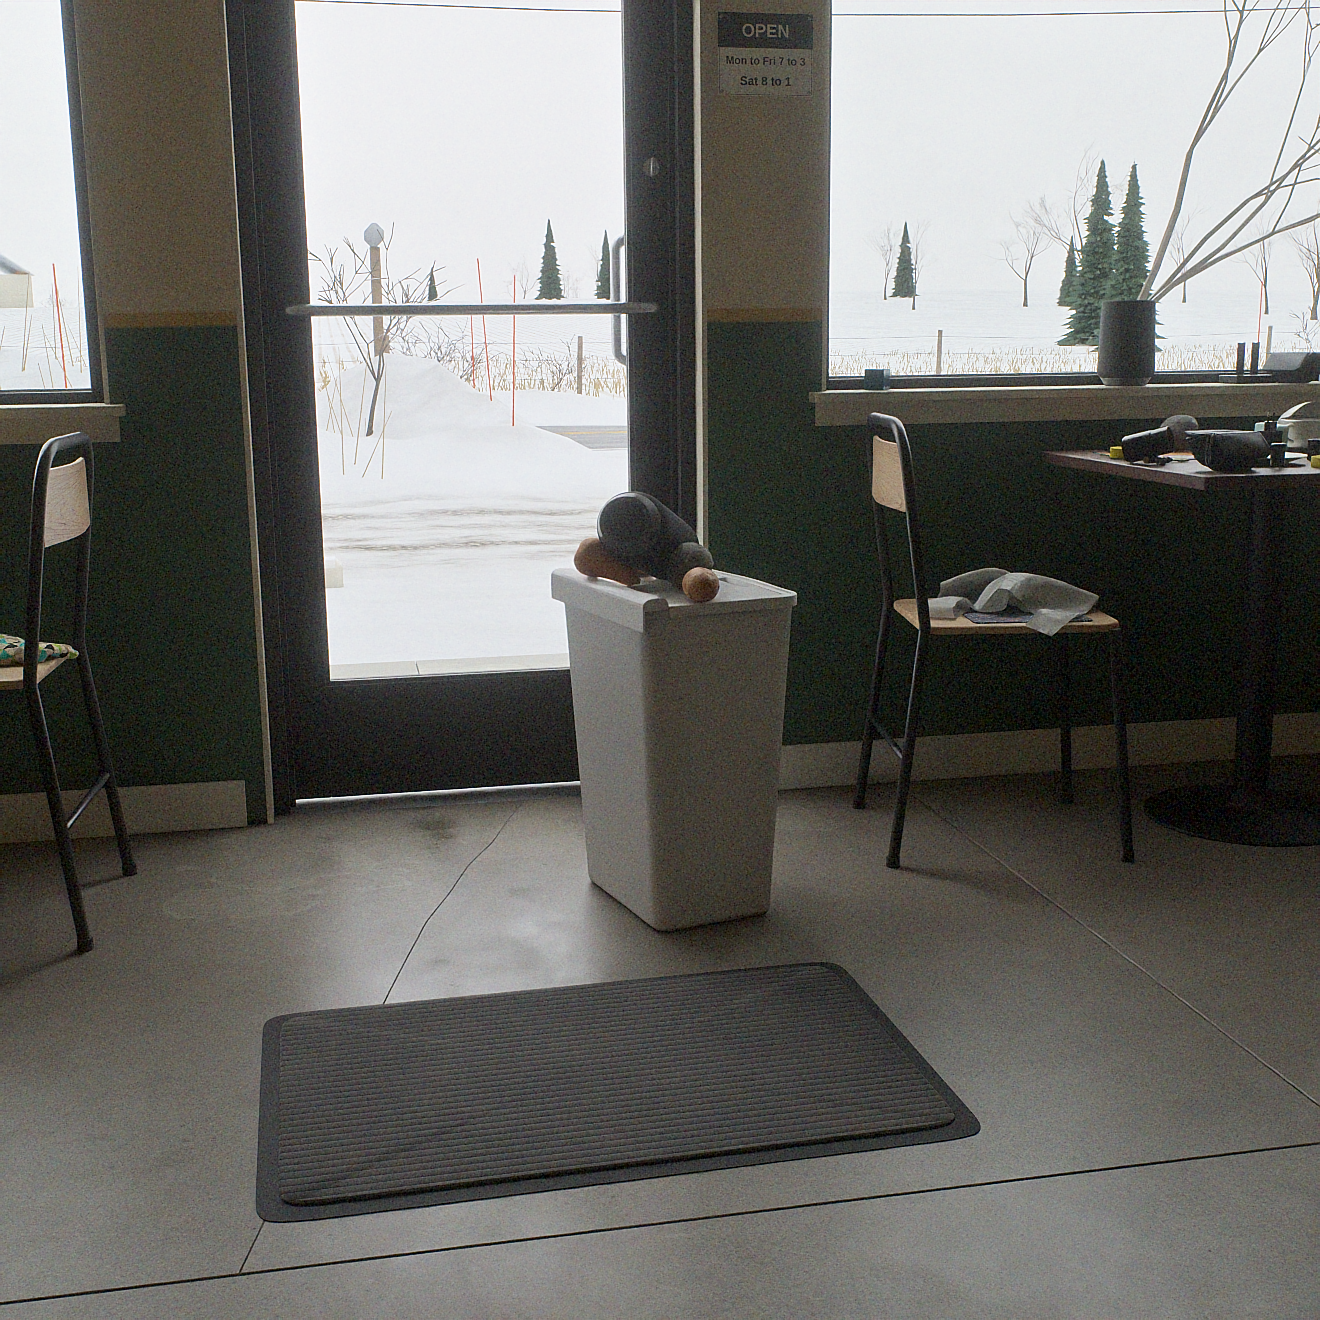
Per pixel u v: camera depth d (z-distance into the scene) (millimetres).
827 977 2503
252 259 3210
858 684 3576
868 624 3554
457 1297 1692
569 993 2453
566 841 3226
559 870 3050
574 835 3265
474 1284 1715
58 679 3225
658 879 2696
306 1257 1769
